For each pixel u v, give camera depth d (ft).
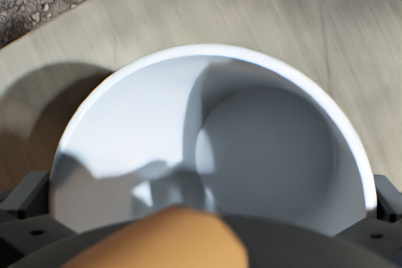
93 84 0.928
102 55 0.915
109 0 0.893
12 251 0.396
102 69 0.920
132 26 0.897
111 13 0.897
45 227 0.423
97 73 0.922
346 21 0.846
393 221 0.524
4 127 0.967
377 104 0.867
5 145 0.974
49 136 0.958
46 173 0.610
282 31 0.865
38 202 0.561
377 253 0.392
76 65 0.925
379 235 0.421
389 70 0.853
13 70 0.942
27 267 0.222
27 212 0.526
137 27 0.896
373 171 0.891
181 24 0.885
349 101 0.873
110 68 0.917
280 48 0.871
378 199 0.555
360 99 0.870
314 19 0.853
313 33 0.858
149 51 0.902
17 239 0.404
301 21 0.857
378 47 0.848
